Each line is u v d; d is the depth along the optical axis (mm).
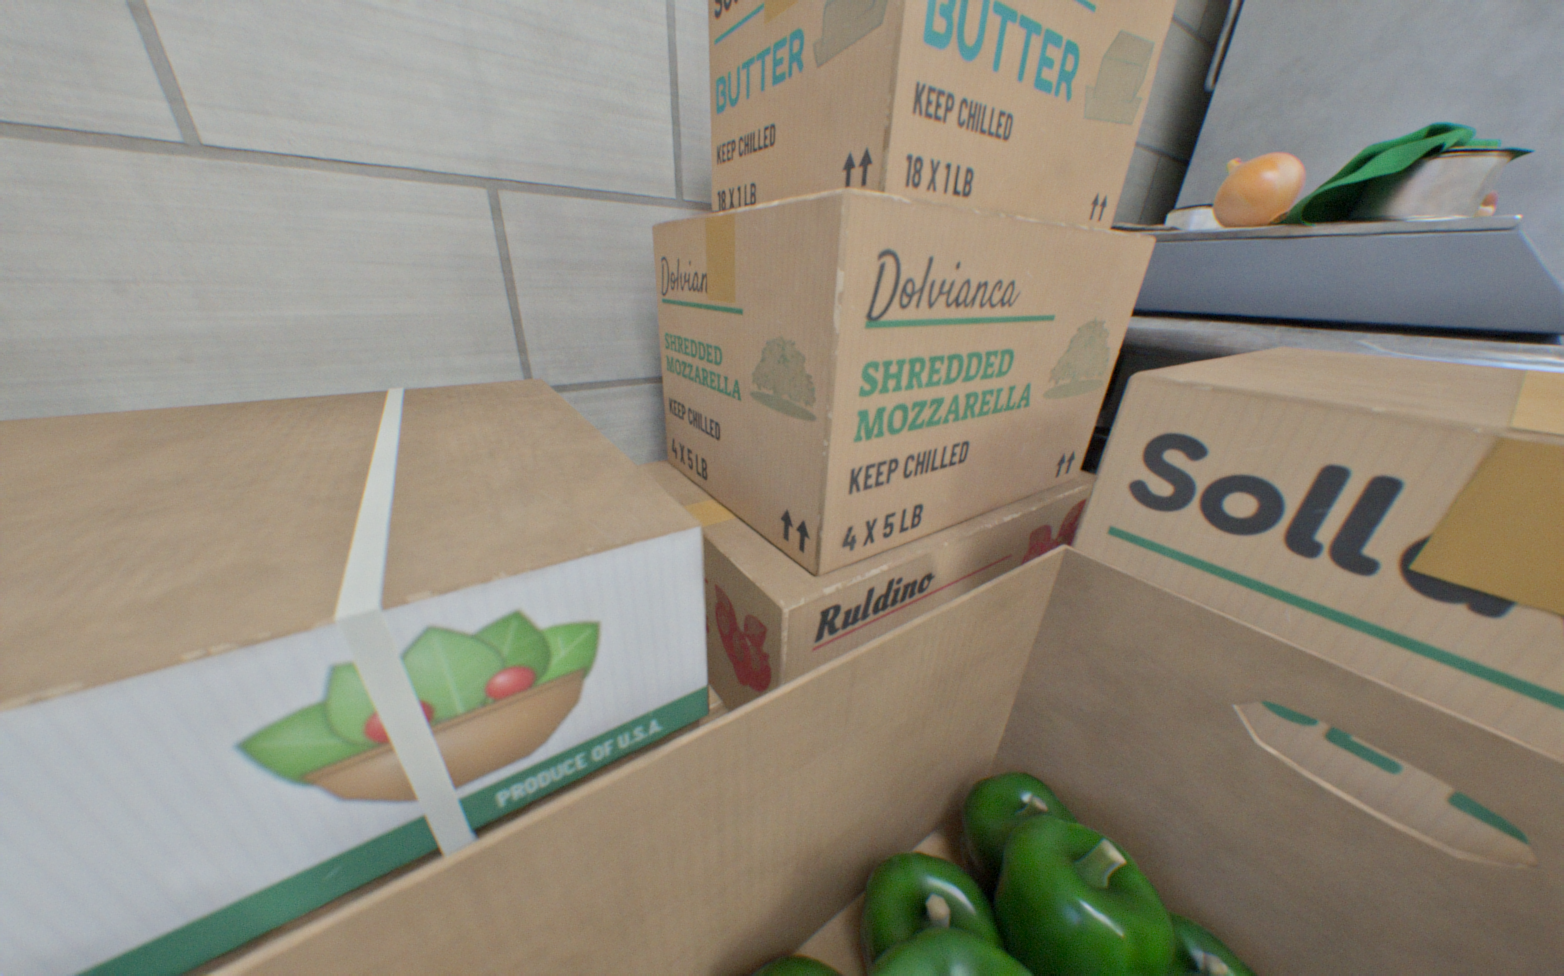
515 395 444
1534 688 190
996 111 336
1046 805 318
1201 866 280
